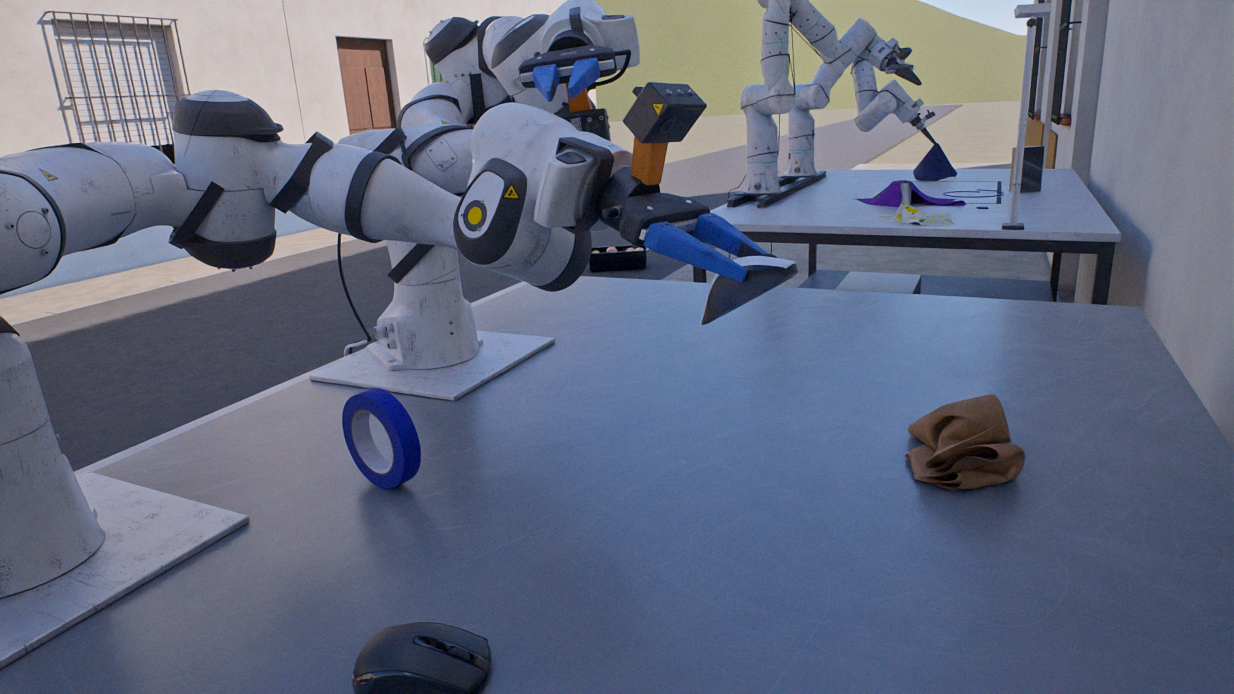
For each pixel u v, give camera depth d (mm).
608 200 724
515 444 974
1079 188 2981
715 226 724
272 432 1053
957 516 753
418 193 911
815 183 3598
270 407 1147
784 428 976
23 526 696
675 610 639
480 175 770
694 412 1043
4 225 606
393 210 895
